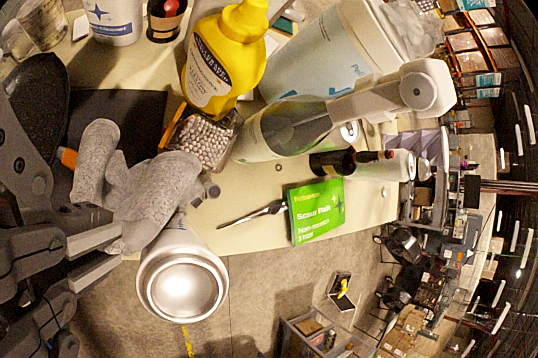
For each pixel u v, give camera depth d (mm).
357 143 437
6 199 66
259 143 175
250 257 1493
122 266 994
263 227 314
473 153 5151
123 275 992
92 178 75
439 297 2472
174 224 131
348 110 88
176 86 230
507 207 5431
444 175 1767
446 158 340
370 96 75
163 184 97
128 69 189
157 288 93
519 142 1195
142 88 205
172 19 160
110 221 62
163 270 94
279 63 225
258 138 172
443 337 4681
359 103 81
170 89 227
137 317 1015
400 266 3459
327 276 2002
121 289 974
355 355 3083
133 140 207
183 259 97
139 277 87
